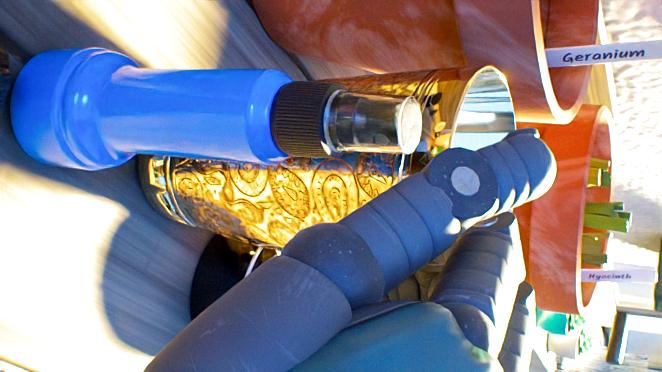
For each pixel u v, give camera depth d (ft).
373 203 0.502
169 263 1.165
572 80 1.340
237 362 0.405
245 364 0.404
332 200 0.877
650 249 3.682
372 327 0.439
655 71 2.335
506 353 0.529
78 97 0.813
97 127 0.821
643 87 2.439
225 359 0.406
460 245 0.561
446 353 0.428
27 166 0.903
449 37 1.078
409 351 0.422
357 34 1.193
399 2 1.092
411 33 1.118
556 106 1.098
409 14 1.093
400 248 0.488
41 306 0.939
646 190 3.112
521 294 0.613
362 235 0.485
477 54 1.037
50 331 0.955
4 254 0.880
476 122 1.043
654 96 2.465
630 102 2.548
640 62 2.320
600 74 2.301
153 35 1.085
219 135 0.739
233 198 0.972
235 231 1.018
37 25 0.893
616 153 2.907
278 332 0.419
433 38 1.098
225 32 1.238
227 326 0.422
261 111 0.717
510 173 0.537
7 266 0.886
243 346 0.411
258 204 0.949
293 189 0.908
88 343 1.019
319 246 0.470
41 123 0.831
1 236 0.875
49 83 0.826
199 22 1.176
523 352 0.545
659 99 2.471
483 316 0.464
